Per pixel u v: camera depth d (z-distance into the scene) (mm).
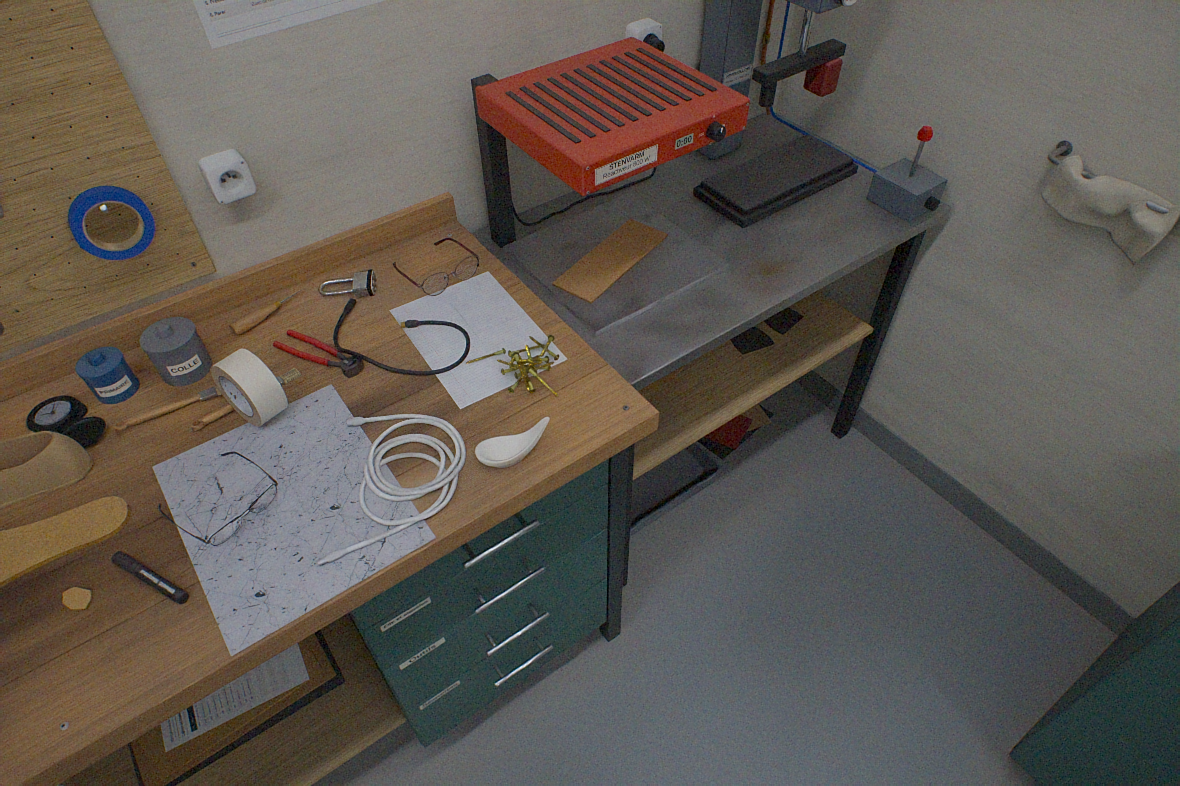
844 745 1733
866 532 2114
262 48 1196
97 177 1151
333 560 1045
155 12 1083
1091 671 1620
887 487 2216
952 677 1836
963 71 1586
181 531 1086
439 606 1291
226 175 1255
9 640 980
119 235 1220
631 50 1464
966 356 1906
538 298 1428
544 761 1717
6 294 1173
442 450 1171
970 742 1734
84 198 1120
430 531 1082
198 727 1559
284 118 1282
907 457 2233
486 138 1446
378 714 1588
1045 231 1596
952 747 1728
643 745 1738
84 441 1199
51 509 1117
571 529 1411
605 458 1219
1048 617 1938
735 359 1938
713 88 1347
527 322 1381
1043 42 1435
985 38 1519
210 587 1025
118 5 1053
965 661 1863
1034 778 1600
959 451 2066
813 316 2046
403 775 1700
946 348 1946
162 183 1212
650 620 1944
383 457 1176
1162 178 1374
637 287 1521
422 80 1390
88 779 1508
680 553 2075
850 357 2251
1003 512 2035
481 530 1126
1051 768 1542
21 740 895
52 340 1275
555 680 1842
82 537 1073
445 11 1337
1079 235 1542
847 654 1878
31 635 984
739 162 1859
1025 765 1605
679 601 1979
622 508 1483
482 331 1366
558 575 1498
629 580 2022
